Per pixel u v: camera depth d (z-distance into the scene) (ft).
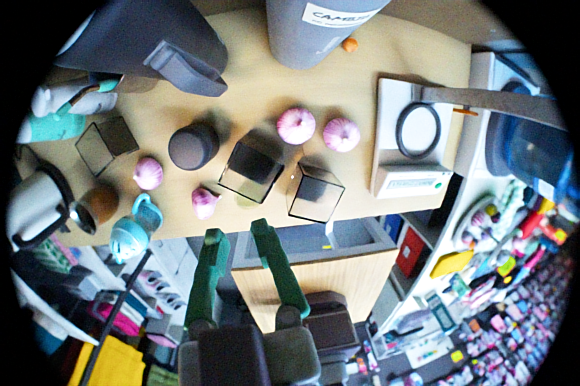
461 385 4.766
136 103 0.743
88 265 1.853
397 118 0.915
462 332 7.123
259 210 1.267
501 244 1.654
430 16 0.484
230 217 1.274
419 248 3.491
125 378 1.945
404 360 7.260
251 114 0.908
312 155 1.082
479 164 1.019
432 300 3.481
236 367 0.209
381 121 0.926
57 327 1.014
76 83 0.399
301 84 0.840
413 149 1.034
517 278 3.722
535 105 0.239
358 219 5.165
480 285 3.717
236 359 0.217
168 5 0.190
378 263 1.848
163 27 0.225
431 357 6.915
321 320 1.824
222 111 0.876
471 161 1.021
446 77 0.795
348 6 0.204
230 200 1.198
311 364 0.261
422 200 1.364
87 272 1.870
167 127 0.868
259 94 0.850
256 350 0.230
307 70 0.797
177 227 1.272
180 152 0.766
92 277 1.879
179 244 4.257
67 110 0.284
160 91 0.742
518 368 3.739
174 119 0.851
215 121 0.901
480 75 0.694
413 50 0.714
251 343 0.236
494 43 0.482
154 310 4.136
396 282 4.227
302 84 0.840
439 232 3.191
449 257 2.718
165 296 3.880
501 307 7.418
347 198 1.283
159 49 0.268
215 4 0.471
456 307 3.900
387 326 4.569
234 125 0.931
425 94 0.768
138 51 0.227
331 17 0.249
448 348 6.992
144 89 0.660
